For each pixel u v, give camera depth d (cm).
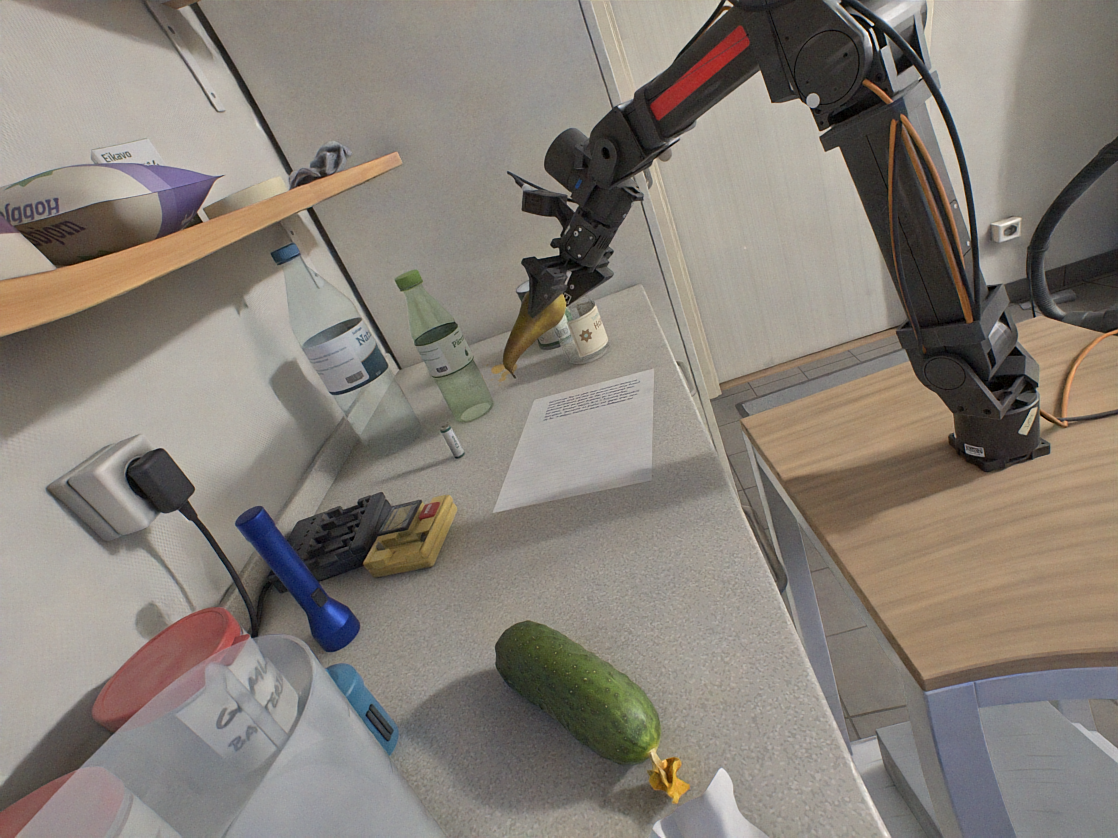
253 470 74.6
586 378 86.9
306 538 70.2
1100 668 40.3
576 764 37.9
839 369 230.4
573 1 95.4
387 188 108.8
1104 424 53.9
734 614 43.3
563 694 37.9
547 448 73.4
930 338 50.2
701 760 35.3
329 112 102.9
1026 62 193.2
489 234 112.6
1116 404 55.5
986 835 47.7
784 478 62.4
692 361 124.8
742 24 47.9
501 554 58.9
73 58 71.2
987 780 45.2
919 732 46.0
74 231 45.2
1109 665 39.9
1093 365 60.6
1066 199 138.7
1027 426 51.0
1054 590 42.7
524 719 42.1
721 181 215.4
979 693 41.5
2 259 38.7
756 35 46.0
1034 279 153.0
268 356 85.2
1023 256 219.9
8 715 45.3
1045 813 83.0
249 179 95.1
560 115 103.2
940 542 48.9
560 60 99.3
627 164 64.1
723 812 29.9
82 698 48.5
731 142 209.4
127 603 53.3
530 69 100.0
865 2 43.6
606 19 184.5
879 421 64.6
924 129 46.0
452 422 90.8
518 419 83.4
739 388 245.2
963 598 44.2
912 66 44.4
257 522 49.9
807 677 37.3
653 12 191.3
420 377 114.5
